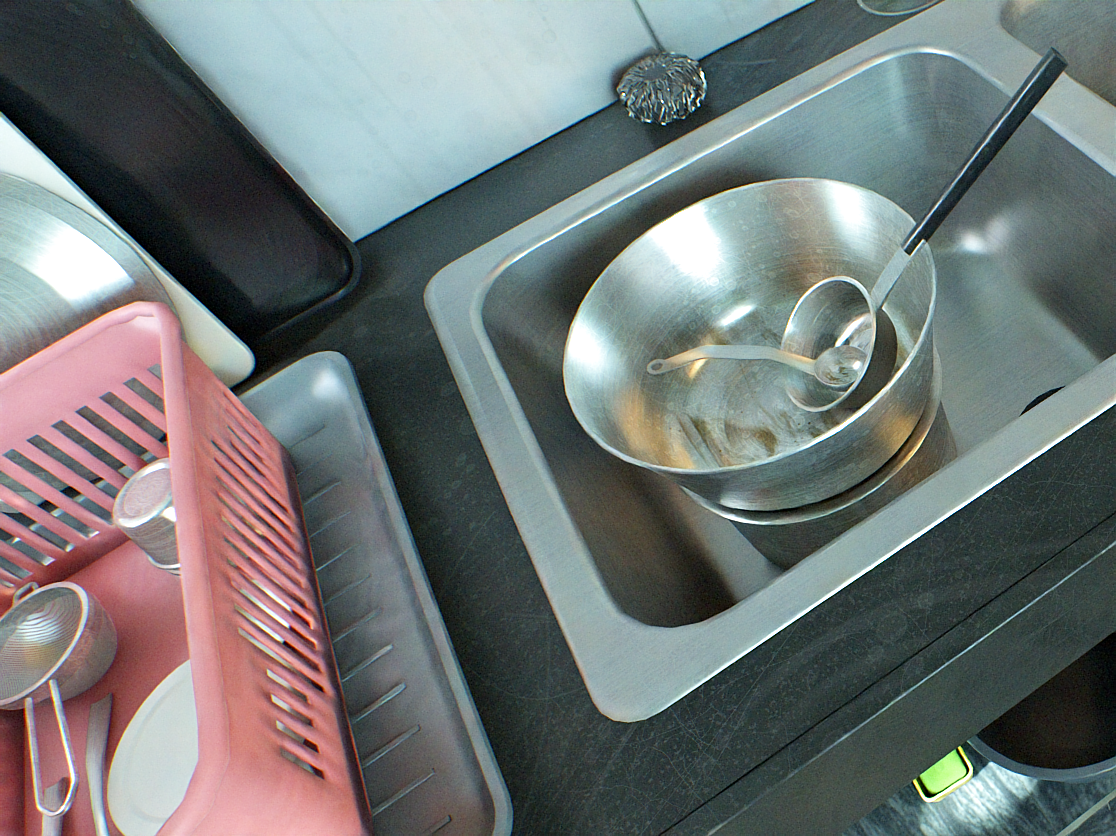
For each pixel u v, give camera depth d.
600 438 0.526
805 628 0.459
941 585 0.463
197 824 0.315
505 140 0.701
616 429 0.574
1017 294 0.830
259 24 0.556
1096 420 0.504
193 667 0.343
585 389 0.566
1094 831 1.184
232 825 0.337
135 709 0.475
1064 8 0.787
